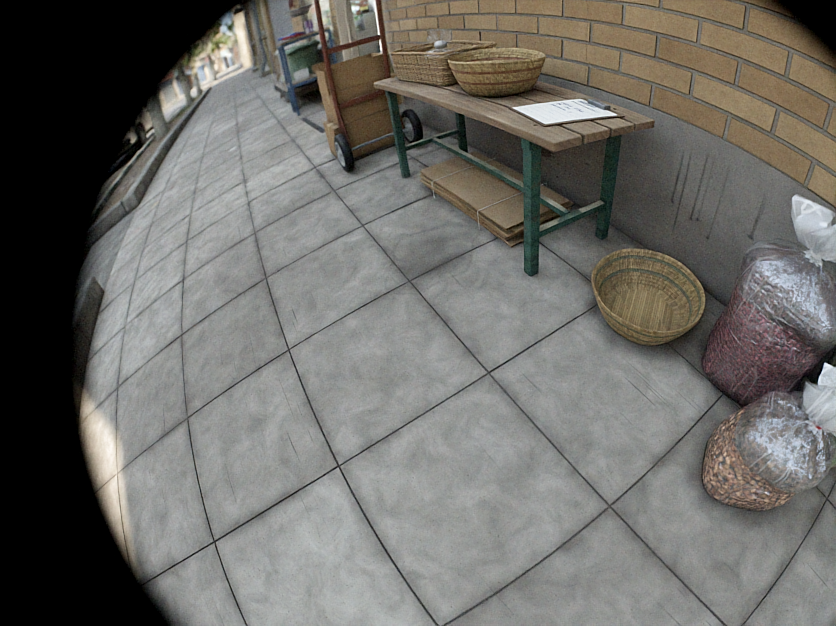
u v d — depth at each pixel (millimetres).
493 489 734
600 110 826
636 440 786
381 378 899
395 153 1693
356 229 1289
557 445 788
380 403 858
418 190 1430
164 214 1726
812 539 592
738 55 556
